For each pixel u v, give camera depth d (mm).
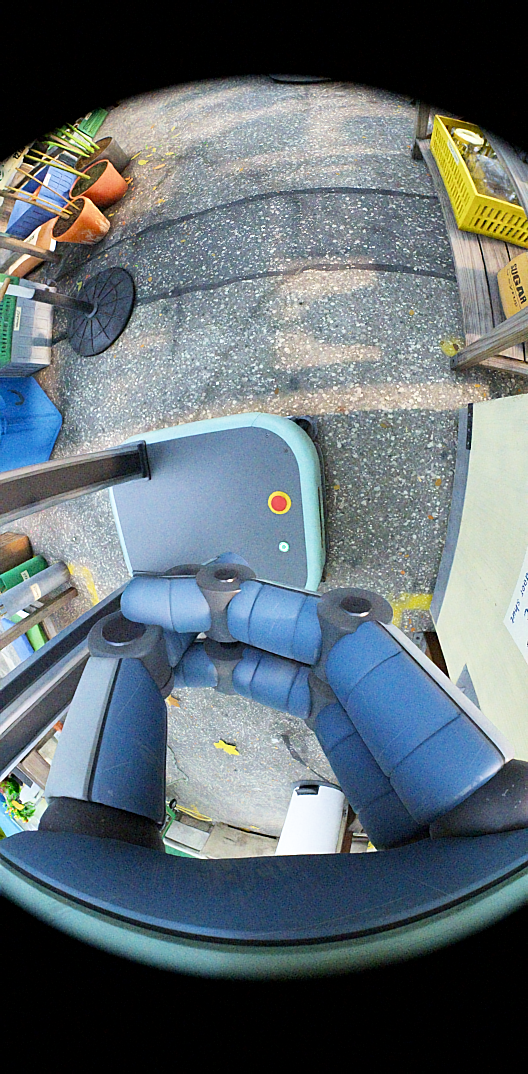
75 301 686
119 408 935
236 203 583
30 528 1316
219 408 848
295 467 587
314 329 703
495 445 431
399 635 53
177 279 730
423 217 472
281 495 611
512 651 320
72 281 800
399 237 528
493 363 519
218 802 1958
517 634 317
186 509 684
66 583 1350
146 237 683
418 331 629
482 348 431
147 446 659
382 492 805
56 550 1289
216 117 365
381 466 783
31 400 928
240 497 638
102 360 891
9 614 938
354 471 808
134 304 789
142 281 753
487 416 454
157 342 822
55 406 1014
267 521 640
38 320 808
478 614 464
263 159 479
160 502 698
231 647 82
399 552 845
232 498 644
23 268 742
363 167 430
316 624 61
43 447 1034
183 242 673
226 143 451
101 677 50
